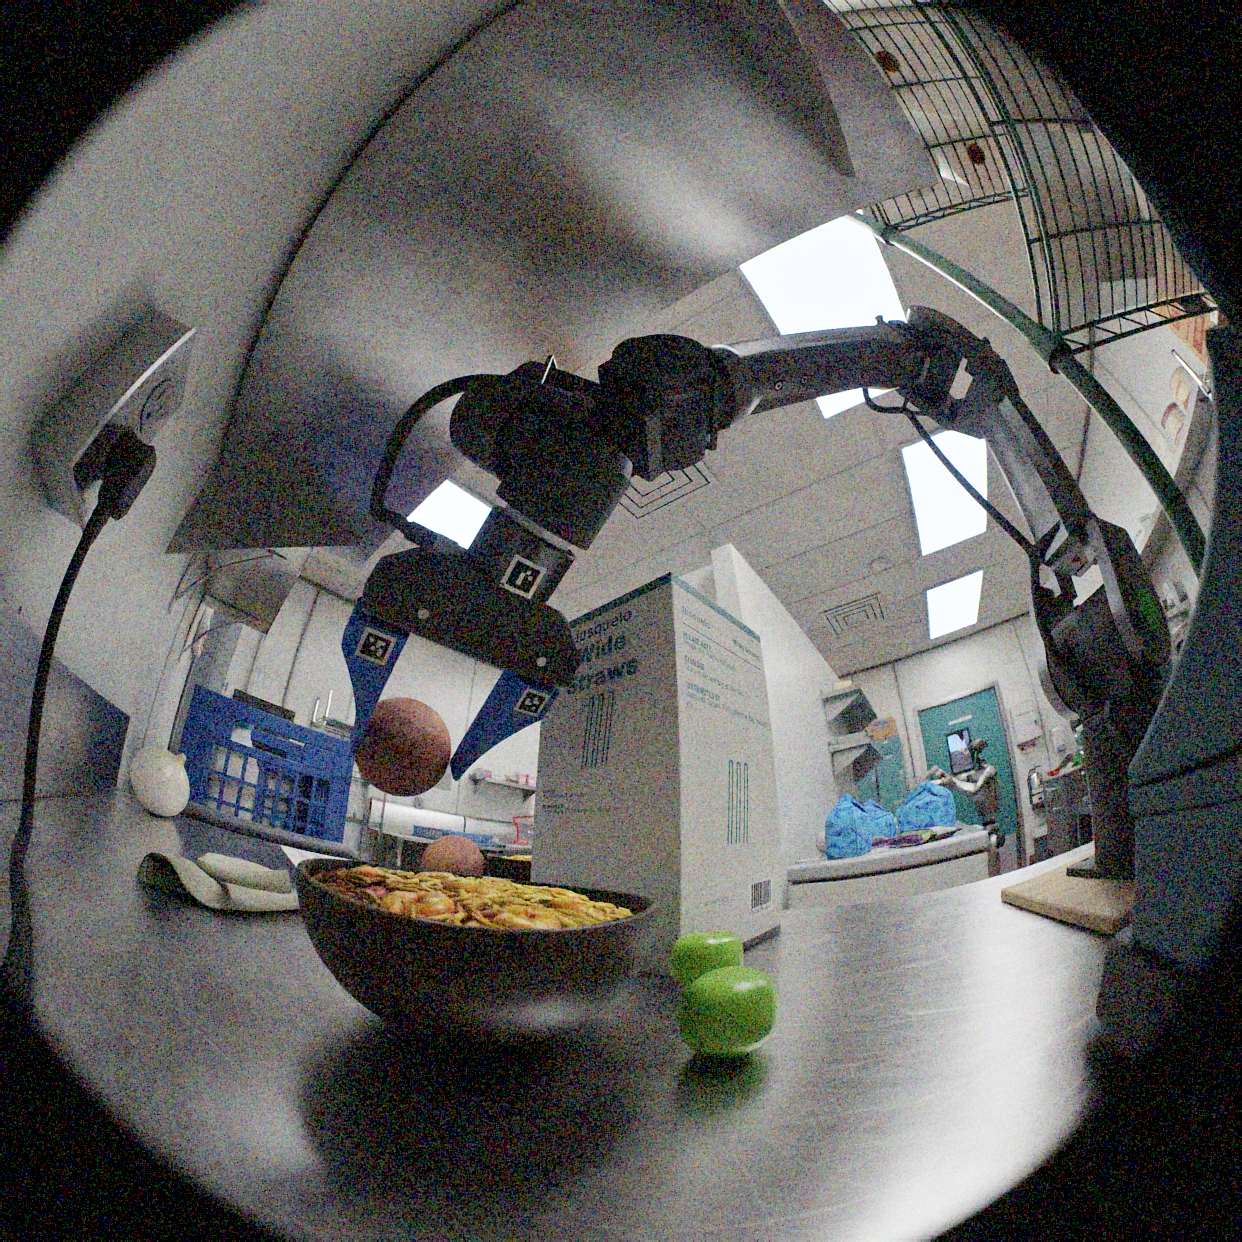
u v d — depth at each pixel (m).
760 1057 0.077
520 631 0.234
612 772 0.257
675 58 0.118
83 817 0.114
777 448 2.055
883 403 1.705
